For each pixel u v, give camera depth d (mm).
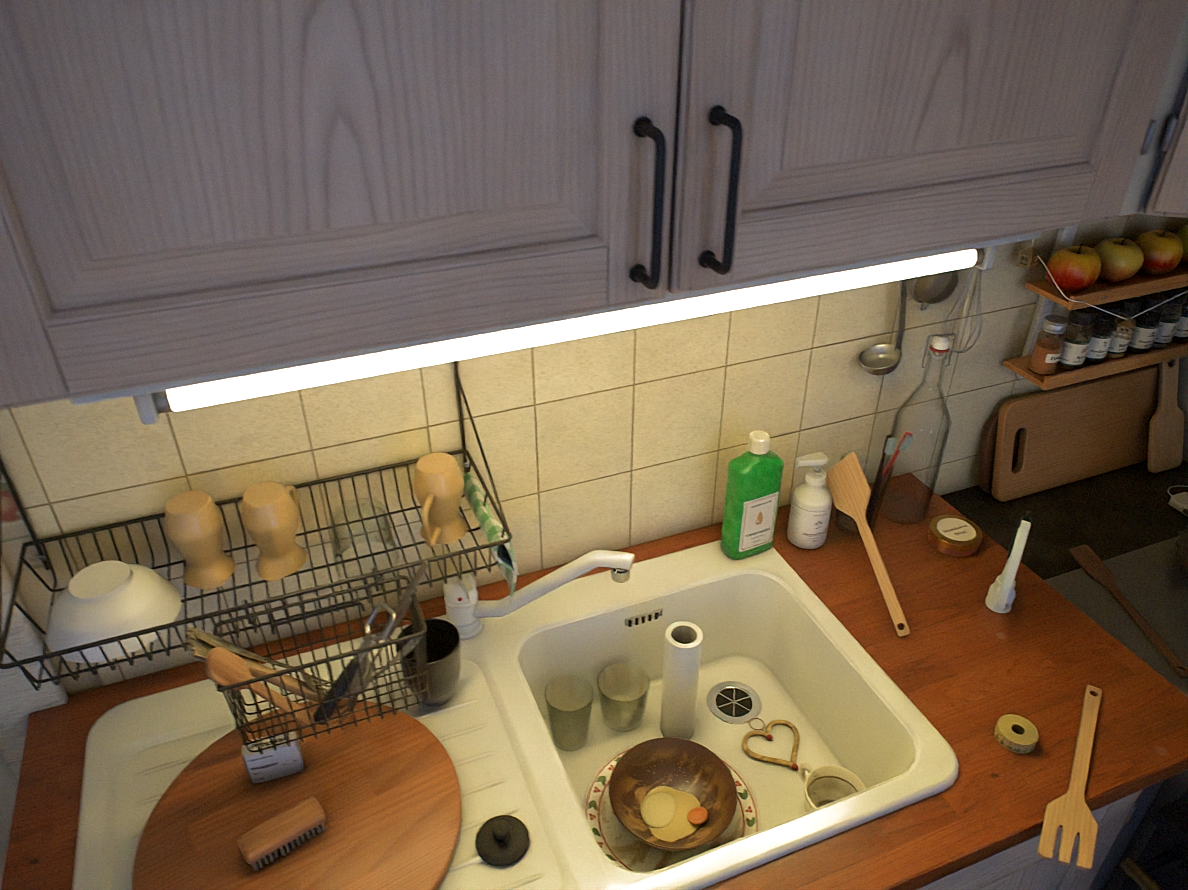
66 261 628
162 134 605
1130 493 1689
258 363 715
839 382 1435
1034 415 1615
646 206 770
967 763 1095
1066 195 951
